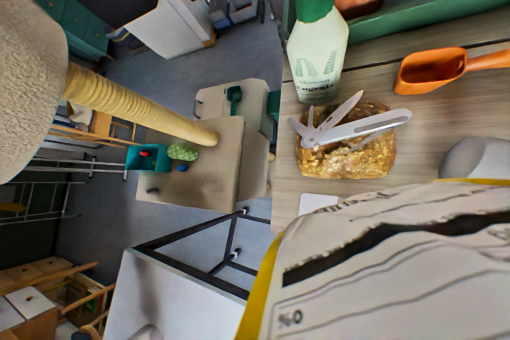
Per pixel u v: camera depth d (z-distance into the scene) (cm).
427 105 24.5
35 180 203.2
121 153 193.4
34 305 118.7
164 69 182.9
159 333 37.0
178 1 120.7
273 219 31.1
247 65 139.2
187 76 166.7
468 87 23.0
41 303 120.8
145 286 41.1
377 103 22.2
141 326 39.8
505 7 22.6
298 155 25.8
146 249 47.6
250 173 66.5
